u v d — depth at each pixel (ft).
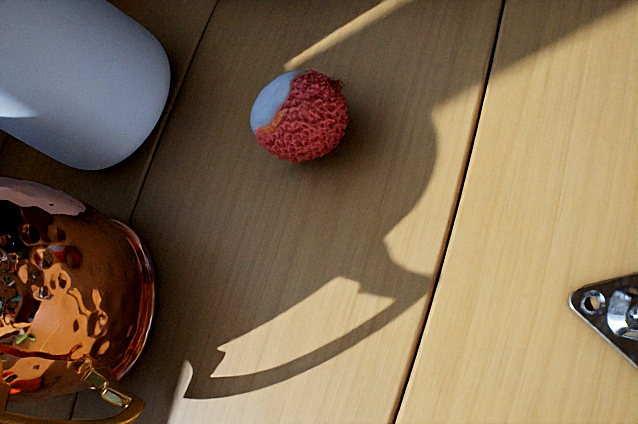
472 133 0.566
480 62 0.581
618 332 0.441
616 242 0.472
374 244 0.575
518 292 0.499
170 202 0.709
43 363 0.497
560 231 0.498
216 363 0.613
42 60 0.538
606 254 0.473
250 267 0.629
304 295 0.592
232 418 0.585
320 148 0.571
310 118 0.540
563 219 0.499
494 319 0.502
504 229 0.522
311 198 0.621
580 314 0.462
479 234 0.531
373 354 0.542
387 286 0.556
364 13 0.666
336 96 0.561
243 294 0.623
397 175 0.585
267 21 0.731
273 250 0.623
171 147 0.737
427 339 0.524
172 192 0.713
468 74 0.583
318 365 0.562
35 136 0.622
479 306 0.512
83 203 0.617
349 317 0.564
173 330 0.651
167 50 0.804
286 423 0.558
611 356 0.447
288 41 0.704
